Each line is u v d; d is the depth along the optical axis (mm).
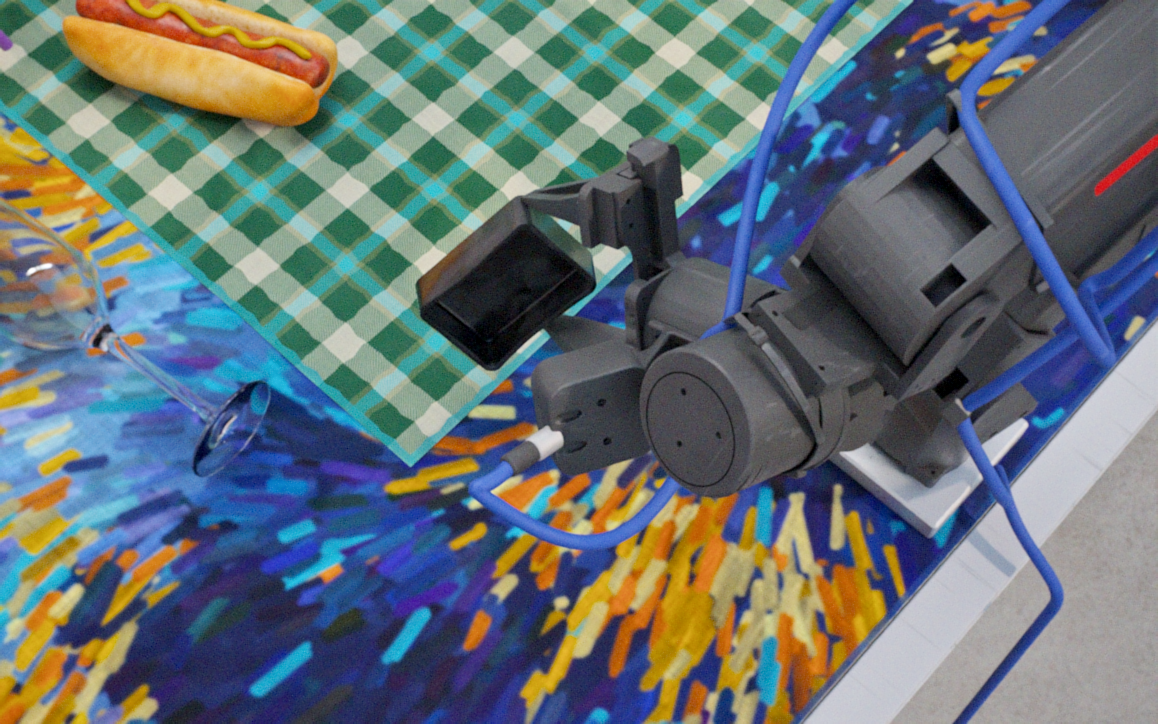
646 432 776
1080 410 1022
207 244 1028
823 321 767
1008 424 914
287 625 928
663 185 832
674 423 762
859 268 745
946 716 1873
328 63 1046
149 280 1015
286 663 919
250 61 1040
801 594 956
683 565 959
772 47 1121
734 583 956
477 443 983
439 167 1063
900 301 735
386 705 912
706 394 745
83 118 1061
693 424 754
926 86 1117
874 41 1130
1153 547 1978
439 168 1063
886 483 971
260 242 1031
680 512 973
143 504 953
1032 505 993
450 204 1052
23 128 1055
